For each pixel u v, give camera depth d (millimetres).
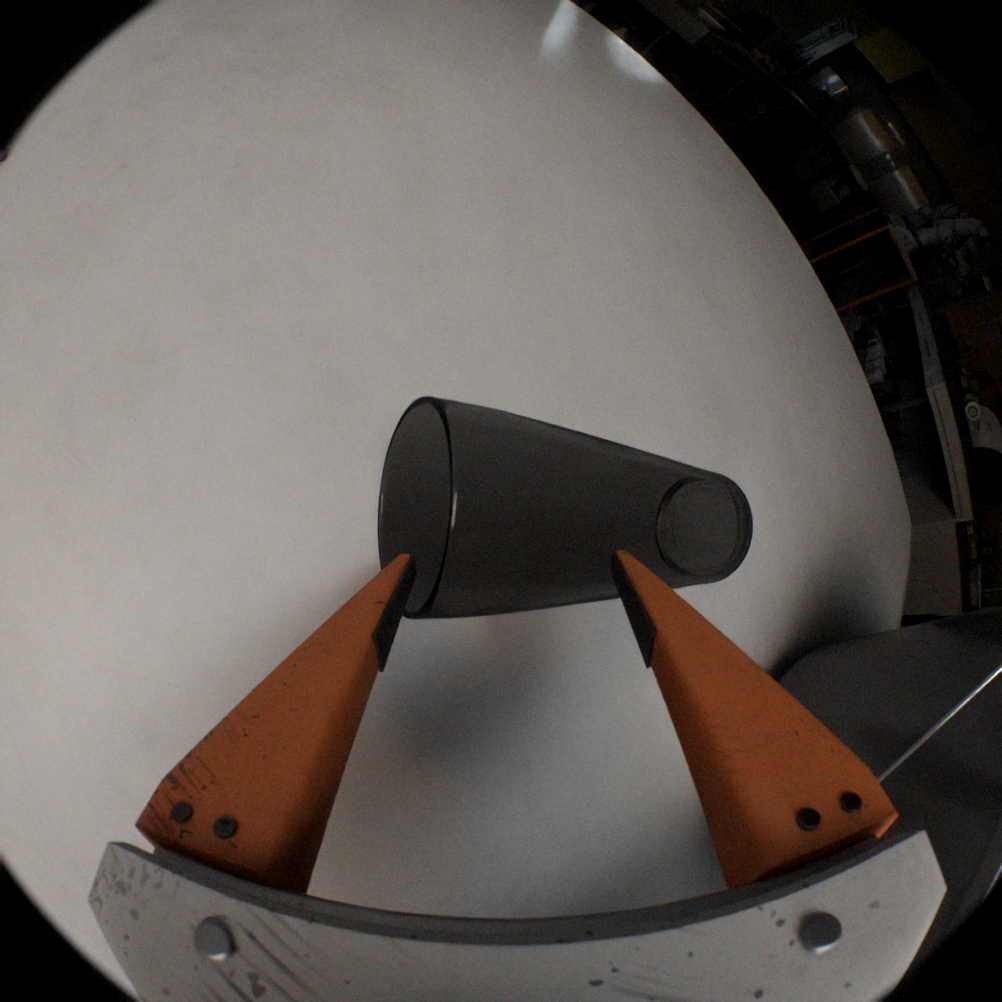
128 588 133
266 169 176
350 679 92
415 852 170
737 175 493
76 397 126
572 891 205
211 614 149
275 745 69
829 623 393
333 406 185
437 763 184
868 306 2238
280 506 169
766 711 74
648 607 119
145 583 137
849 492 466
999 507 2589
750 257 426
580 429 250
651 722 249
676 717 89
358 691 95
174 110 143
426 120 232
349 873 153
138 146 134
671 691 94
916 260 3326
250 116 171
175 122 145
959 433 1005
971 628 162
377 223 206
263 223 175
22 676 97
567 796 214
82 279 125
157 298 147
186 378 154
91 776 105
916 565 1405
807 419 419
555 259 263
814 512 395
